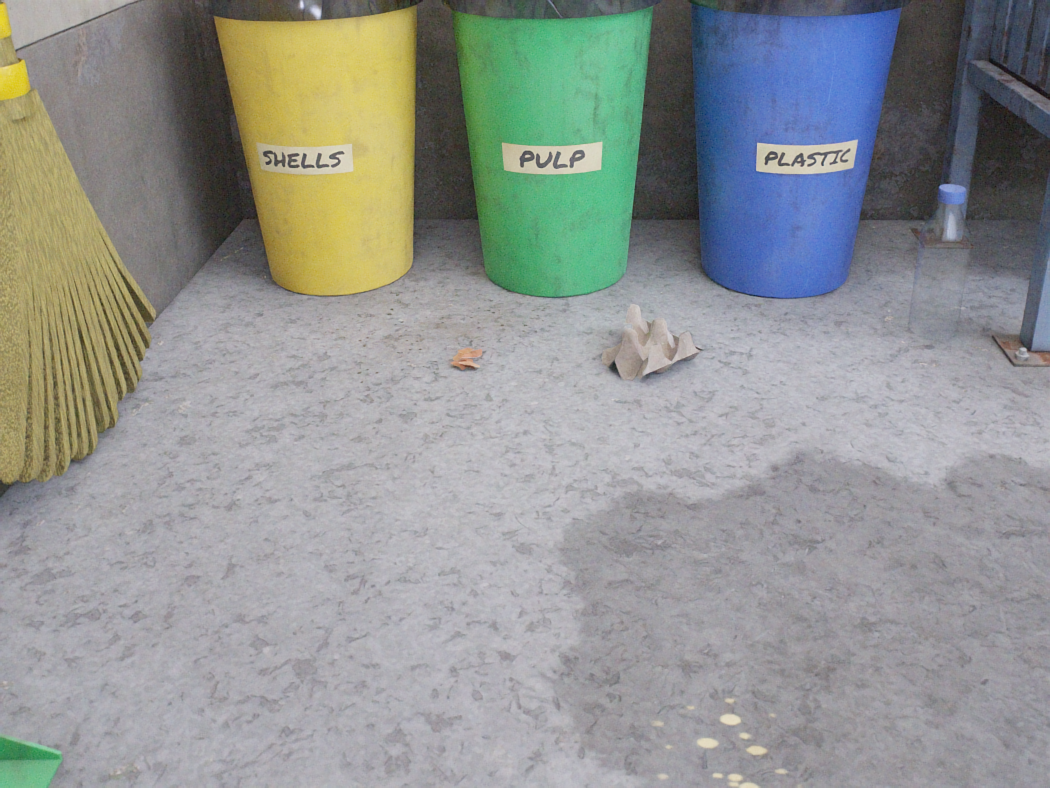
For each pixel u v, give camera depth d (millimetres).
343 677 825
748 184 1388
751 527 988
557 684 814
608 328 1377
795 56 1289
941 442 1114
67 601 912
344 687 816
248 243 1680
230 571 945
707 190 1457
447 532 990
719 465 1083
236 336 1377
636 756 751
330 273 1467
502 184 1411
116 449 1133
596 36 1304
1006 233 1655
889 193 1700
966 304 1422
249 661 843
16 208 970
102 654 853
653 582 920
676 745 759
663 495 1037
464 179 1731
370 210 1446
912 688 803
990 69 1445
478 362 1298
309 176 1399
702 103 1413
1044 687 802
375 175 1429
